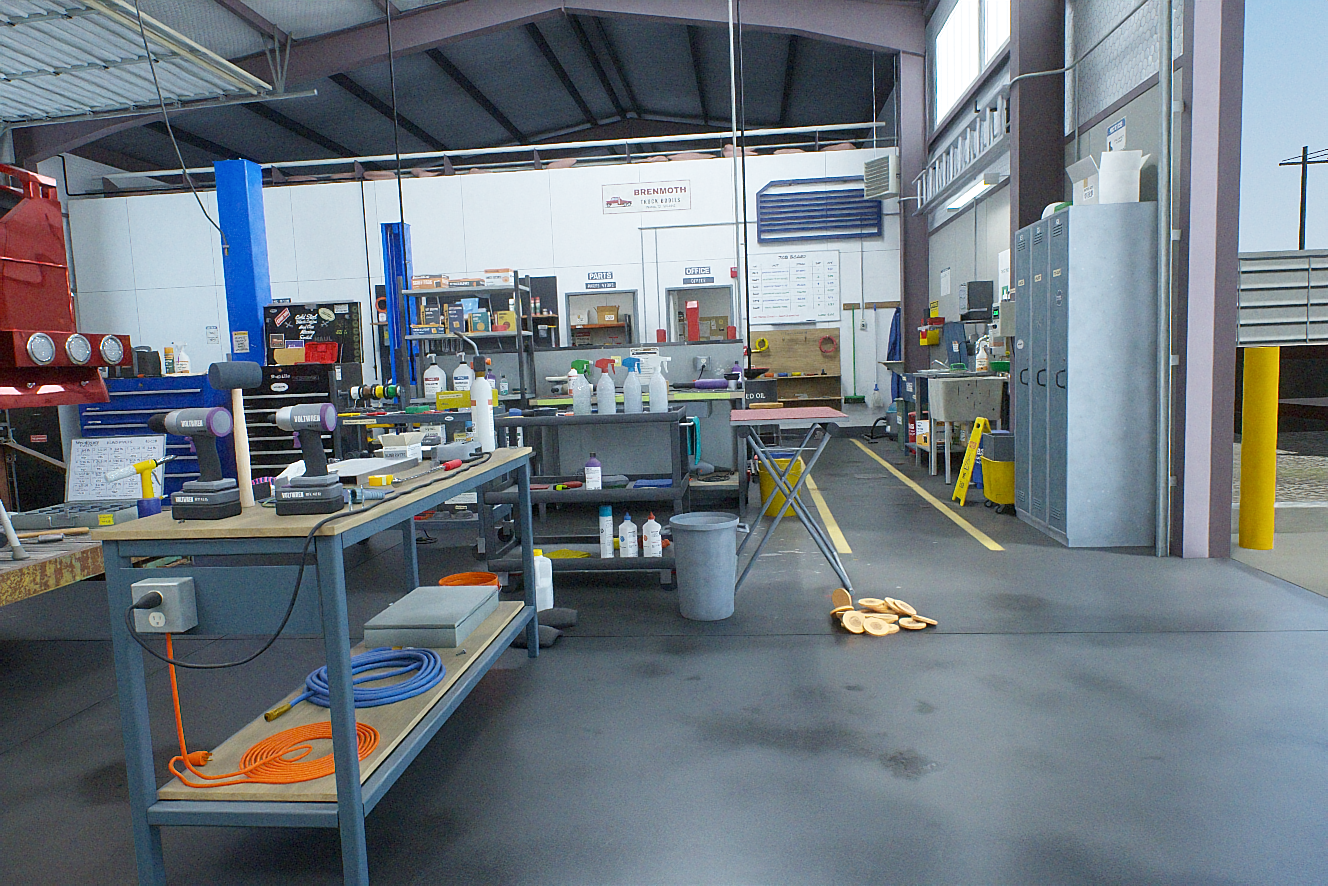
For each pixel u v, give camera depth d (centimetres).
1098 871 175.1
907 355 1016.5
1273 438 430.5
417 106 1358.3
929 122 1008.5
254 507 193.0
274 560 507.3
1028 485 519.5
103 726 270.4
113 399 620.5
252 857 192.8
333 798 176.5
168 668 322.9
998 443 554.4
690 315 667.8
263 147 1396.6
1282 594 359.1
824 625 342.5
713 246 1114.1
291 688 296.8
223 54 1055.1
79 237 1198.6
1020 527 515.0
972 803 203.3
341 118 1342.7
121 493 386.8
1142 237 439.0
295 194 1161.7
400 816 208.0
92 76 935.3
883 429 1116.9
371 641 268.8
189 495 178.4
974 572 414.9
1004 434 577.7
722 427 636.1
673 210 1114.1
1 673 324.9
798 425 1127.5
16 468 632.1
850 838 190.7
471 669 251.7
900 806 203.3
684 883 176.7
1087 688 268.8
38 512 370.5
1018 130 567.7
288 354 652.3
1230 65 400.3
